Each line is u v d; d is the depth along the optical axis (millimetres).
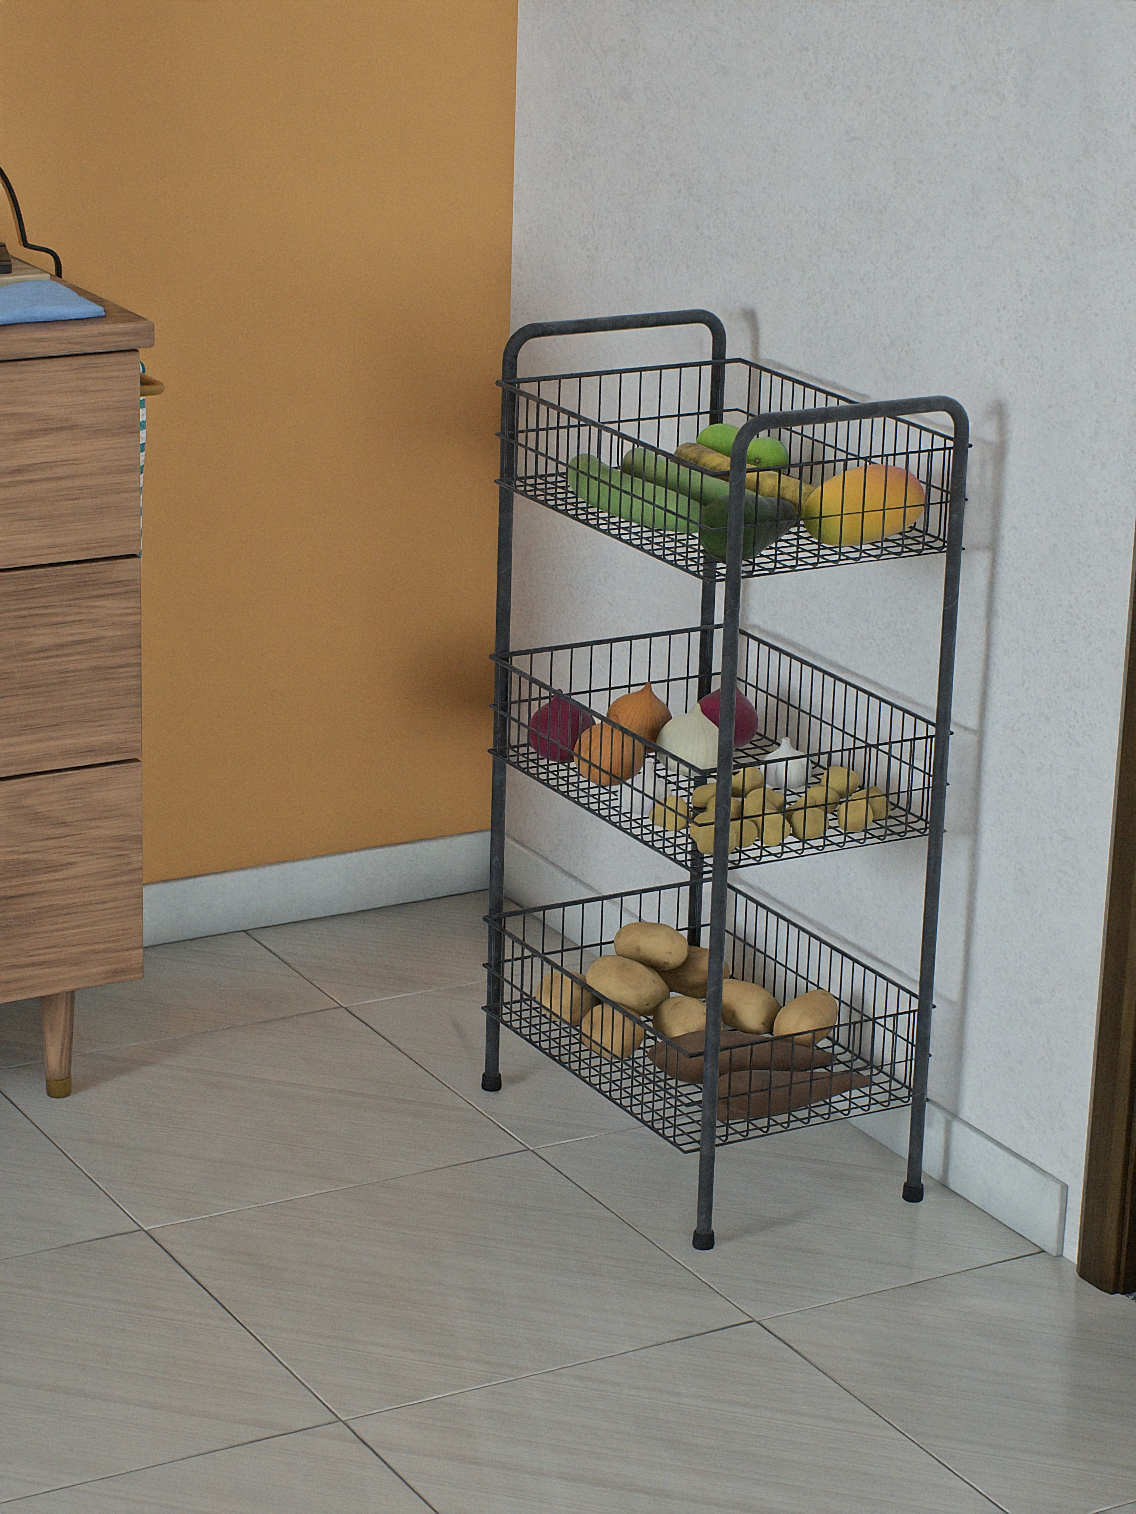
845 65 3899
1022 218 3669
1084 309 3602
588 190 4393
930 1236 3873
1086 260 3590
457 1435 3442
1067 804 3731
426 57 4440
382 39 4404
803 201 4001
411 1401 3501
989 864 3862
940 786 3809
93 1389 3503
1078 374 3624
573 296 4456
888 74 3834
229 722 4565
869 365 3933
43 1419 3446
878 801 3860
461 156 4501
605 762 3929
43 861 3969
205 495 4460
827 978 4163
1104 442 3602
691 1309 3698
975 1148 3931
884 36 3832
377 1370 3557
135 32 4247
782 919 4150
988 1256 3833
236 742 4578
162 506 4435
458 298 4555
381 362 4527
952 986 3950
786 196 4029
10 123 4204
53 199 4256
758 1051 3965
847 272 3946
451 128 4484
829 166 3950
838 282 3963
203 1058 4261
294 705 4603
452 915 4721
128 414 3869
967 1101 3954
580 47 4366
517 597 4677
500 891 4126
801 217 4009
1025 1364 3608
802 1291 3744
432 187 4494
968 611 3835
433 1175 3979
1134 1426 3496
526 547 4639
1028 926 3816
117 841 4006
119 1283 3714
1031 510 3719
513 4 4477
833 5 3904
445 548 4647
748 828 3773
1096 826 3694
